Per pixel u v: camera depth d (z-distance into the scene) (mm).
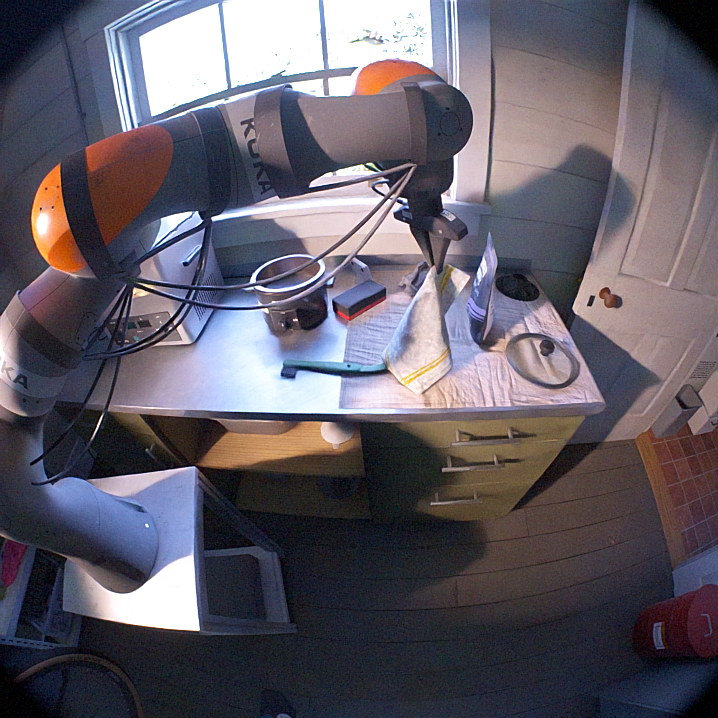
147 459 981
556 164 727
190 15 438
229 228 933
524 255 975
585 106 560
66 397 711
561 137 658
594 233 868
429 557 1227
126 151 187
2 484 215
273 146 253
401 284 942
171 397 694
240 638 977
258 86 644
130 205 214
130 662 782
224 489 1231
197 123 220
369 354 752
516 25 424
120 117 584
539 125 648
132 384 732
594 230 865
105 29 337
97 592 431
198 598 475
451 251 993
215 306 380
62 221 176
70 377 772
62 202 167
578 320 956
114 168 184
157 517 583
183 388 712
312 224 930
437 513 1155
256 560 1086
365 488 1354
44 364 247
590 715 546
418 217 462
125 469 1101
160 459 963
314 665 912
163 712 637
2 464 225
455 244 974
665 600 734
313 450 1052
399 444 782
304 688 834
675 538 1006
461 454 814
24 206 719
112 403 688
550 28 402
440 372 668
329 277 400
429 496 1025
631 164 541
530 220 881
